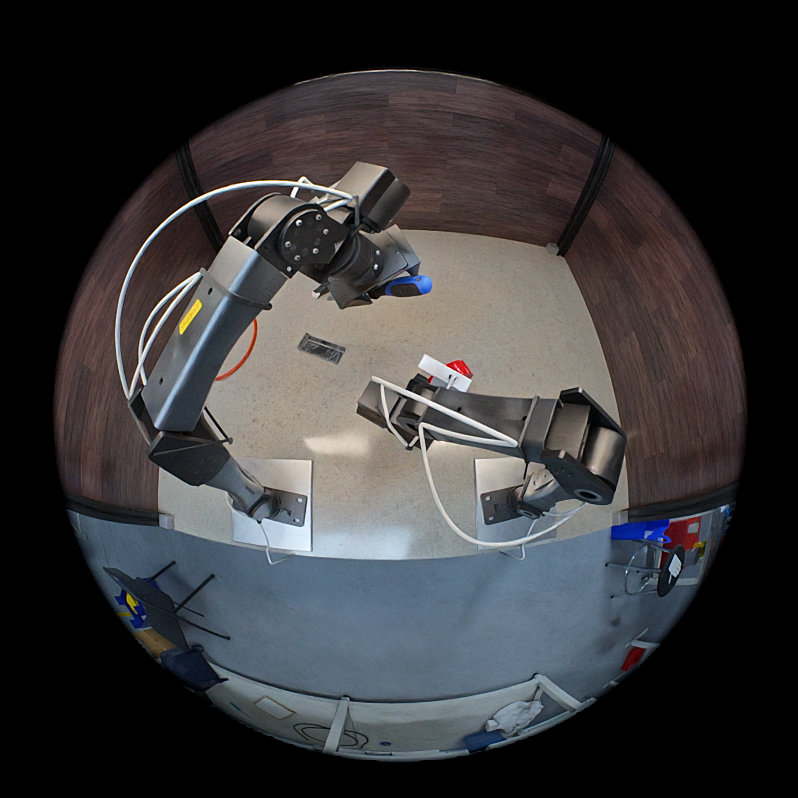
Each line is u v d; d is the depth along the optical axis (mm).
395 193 229
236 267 173
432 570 1311
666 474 475
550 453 238
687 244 246
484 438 312
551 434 266
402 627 1206
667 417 487
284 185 155
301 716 805
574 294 843
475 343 756
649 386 559
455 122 447
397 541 602
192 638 1027
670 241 318
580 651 1076
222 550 1285
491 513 603
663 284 423
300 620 1192
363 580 1287
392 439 672
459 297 804
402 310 783
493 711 853
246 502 425
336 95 318
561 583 1269
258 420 677
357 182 210
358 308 782
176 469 220
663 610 1043
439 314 782
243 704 754
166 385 186
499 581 1289
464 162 604
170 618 726
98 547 1070
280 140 462
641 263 489
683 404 421
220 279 178
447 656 1143
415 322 771
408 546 599
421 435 363
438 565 1320
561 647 1112
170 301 632
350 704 906
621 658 943
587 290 805
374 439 671
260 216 170
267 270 188
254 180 596
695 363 361
